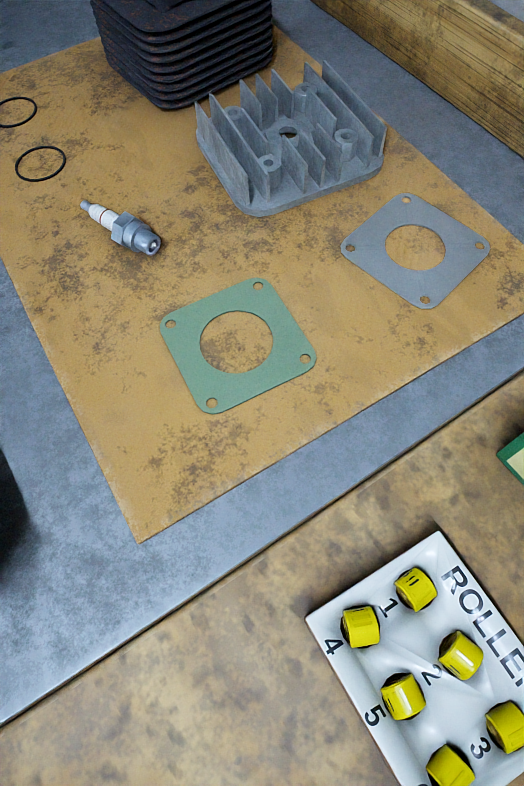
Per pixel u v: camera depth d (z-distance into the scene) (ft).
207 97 1.332
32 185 1.205
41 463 0.907
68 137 1.279
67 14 1.565
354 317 1.009
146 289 1.056
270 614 0.786
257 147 1.158
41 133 1.290
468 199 1.142
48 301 1.050
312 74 1.219
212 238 1.112
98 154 1.246
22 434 0.933
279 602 0.793
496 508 0.847
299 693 0.737
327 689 0.738
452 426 0.915
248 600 0.796
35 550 0.839
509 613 0.775
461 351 0.976
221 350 0.985
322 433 0.904
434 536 0.773
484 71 1.174
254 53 1.303
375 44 1.418
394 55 1.380
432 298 1.019
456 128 1.269
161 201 1.167
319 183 1.133
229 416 0.922
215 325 1.011
